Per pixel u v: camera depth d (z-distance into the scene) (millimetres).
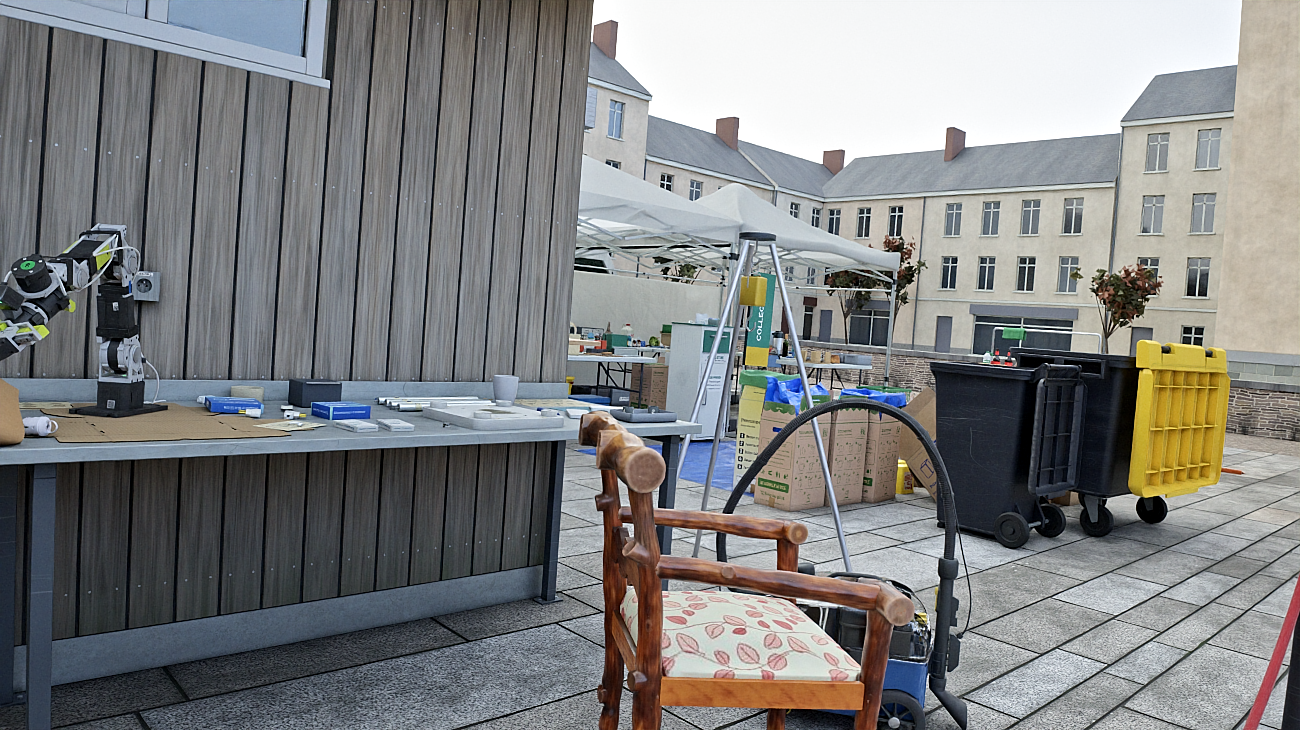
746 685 1640
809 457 5407
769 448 2505
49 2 2164
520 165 3170
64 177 2218
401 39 2819
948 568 2428
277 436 1967
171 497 2458
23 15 2129
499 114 3093
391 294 2876
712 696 1635
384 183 2822
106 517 2347
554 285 3317
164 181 2381
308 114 2637
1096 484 5089
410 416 2502
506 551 3263
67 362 2257
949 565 2427
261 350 2599
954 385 5036
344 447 2030
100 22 2246
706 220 8539
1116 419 5012
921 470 6012
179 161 2403
